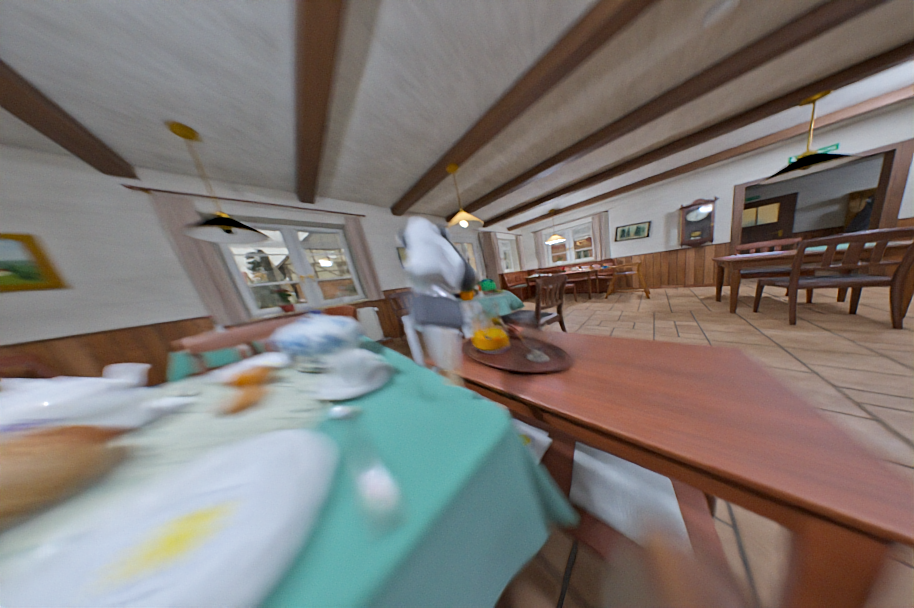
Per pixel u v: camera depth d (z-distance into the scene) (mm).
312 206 2039
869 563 150
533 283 4969
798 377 930
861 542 150
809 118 1902
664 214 3283
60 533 170
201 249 1486
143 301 1362
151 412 360
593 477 472
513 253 5169
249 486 183
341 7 674
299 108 1018
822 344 1166
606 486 449
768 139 2105
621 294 3535
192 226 1060
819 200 3907
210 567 129
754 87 1411
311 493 160
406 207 2466
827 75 1395
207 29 744
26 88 799
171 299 1441
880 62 1275
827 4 930
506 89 1159
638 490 433
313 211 2045
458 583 157
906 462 552
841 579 162
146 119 1043
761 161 2534
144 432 309
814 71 1343
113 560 140
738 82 1346
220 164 1433
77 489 215
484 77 1070
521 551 206
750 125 1881
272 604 114
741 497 195
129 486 209
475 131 1392
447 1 759
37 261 1118
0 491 171
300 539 143
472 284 467
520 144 1684
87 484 220
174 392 458
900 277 1192
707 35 1015
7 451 185
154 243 1393
